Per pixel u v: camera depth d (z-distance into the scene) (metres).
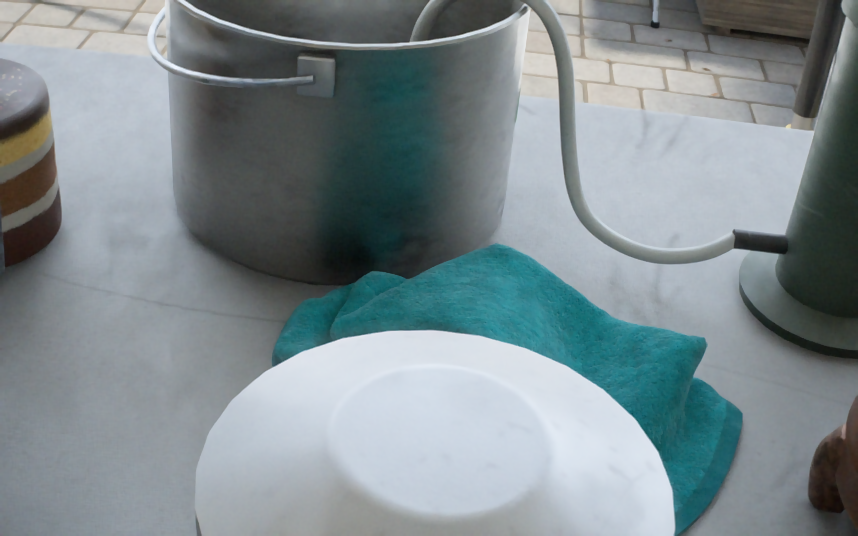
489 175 0.564
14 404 0.470
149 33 0.555
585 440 0.131
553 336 0.503
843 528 0.450
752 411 0.504
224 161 0.530
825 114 0.516
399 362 0.137
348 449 0.124
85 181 0.612
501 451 0.125
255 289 0.547
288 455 0.125
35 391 0.477
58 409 0.470
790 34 2.699
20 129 0.516
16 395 0.474
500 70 0.530
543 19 0.525
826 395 0.517
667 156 0.685
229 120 0.516
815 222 0.532
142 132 0.659
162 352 0.505
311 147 0.509
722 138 0.710
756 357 0.536
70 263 0.552
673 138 0.704
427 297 0.500
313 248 0.540
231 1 0.620
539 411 0.131
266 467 0.125
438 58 0.497
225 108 0.514
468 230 0.570
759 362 0.533
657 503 0.129
